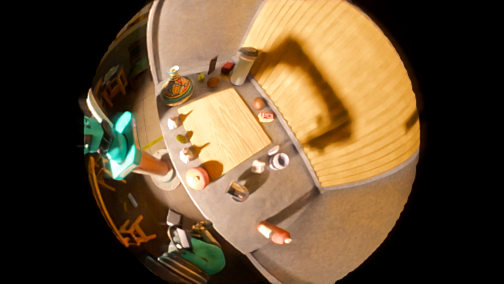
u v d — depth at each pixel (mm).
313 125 489
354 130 315
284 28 319
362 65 168
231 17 341
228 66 620
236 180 471
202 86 570
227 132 519
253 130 568
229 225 383
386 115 156
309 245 237
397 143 112
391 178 126
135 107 1036
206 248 74
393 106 108
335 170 451
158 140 1105
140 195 736
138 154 336
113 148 177
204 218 1001
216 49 548
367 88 200
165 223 753
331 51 249
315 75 362
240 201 439
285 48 402
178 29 251
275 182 526
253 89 682
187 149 410
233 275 607
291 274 111
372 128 232
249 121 578
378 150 221
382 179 191
